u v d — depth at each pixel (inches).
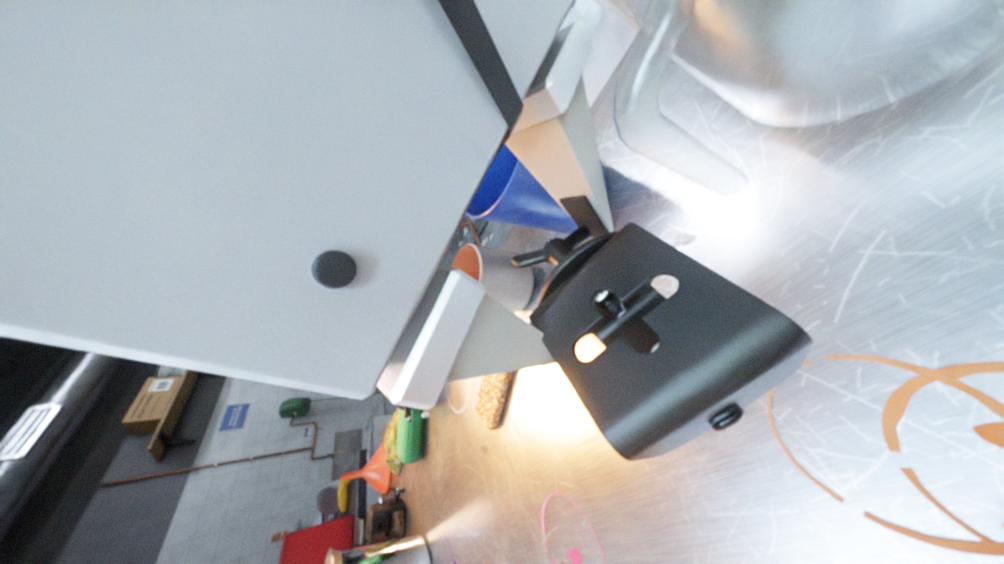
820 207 5.60
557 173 4.39
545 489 10.46
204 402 128.07
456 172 2.19
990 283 4.07
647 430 2.69
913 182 4.74
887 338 4.73
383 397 165.96
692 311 2.77
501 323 3.10
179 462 111.65
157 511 100.91
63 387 96.04
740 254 6.58
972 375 4.08
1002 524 3.75
